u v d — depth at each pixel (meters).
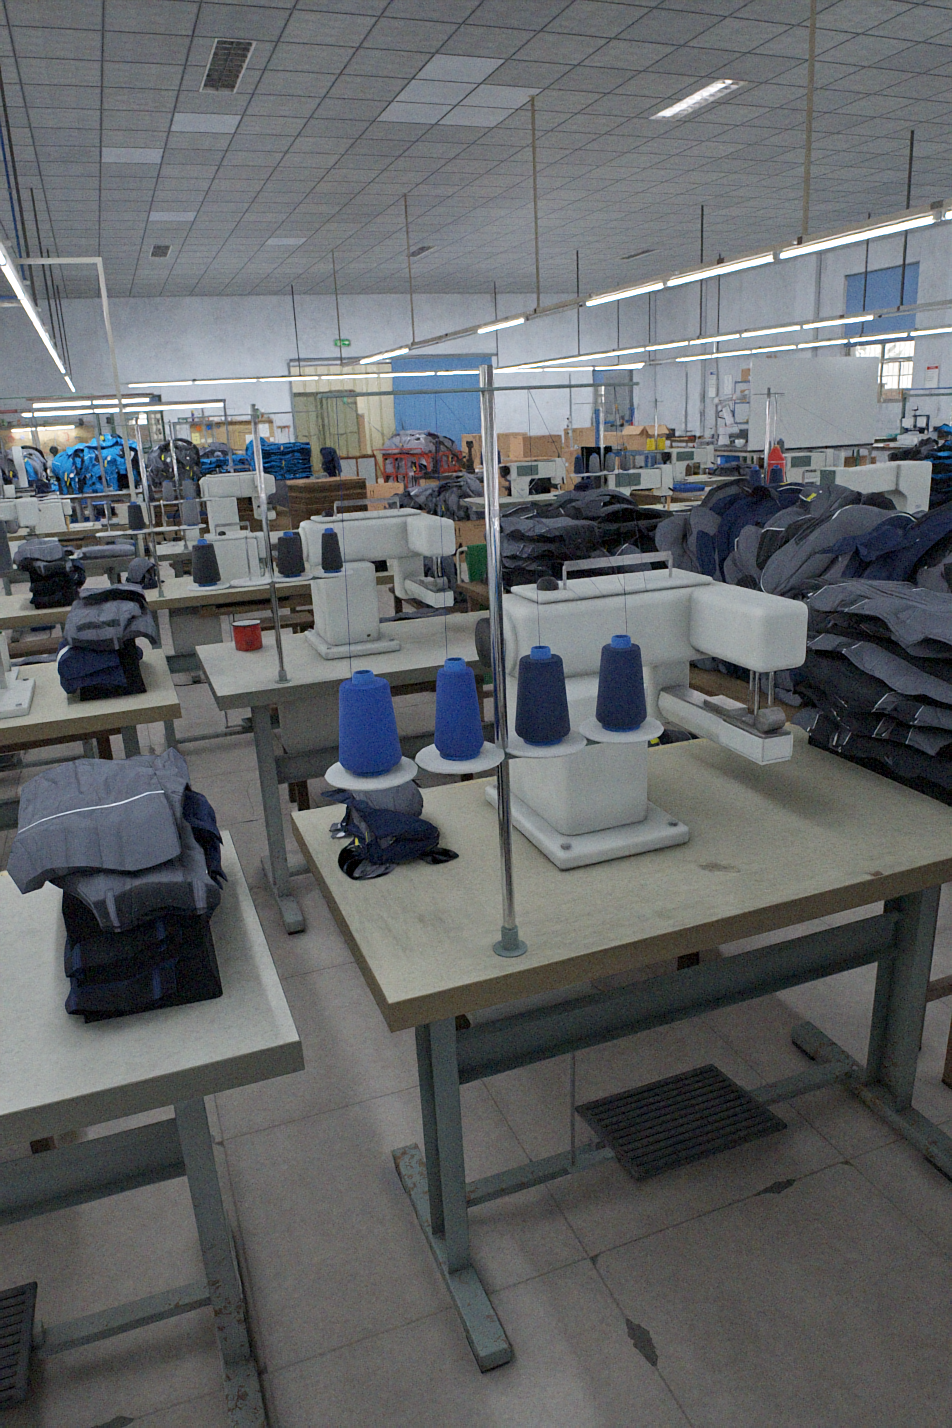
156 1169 1.358
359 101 8.194
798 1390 1.397
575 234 15.113
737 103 8.705
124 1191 1.320
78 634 2.344
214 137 8.993
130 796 1.117
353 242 14.877
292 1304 1.582
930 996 2.090
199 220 12.634
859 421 11.514
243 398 20.807
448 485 9.254
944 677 1.524
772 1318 1.515
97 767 1.184
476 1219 1.739
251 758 4.206
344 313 21.057
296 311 20.692
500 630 1.074
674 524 2.845
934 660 1.534
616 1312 1.541
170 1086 1.009
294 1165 1.887
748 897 1.305
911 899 1.808
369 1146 1.929
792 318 19.127
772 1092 1.928
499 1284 1.603
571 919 1.272
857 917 2.687
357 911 1.320
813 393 11.181
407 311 21.526
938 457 4.811
